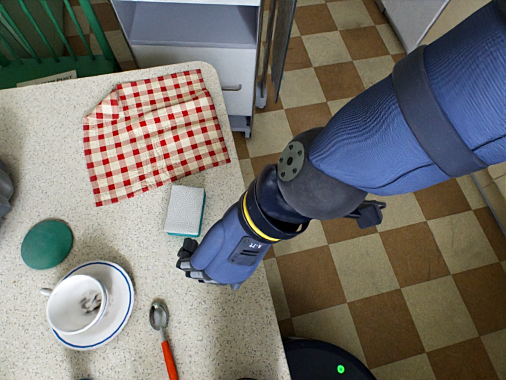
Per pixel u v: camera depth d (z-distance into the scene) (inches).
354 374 35.24
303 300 47.76
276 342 19.09
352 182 7.10
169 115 24.83
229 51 37.33
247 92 44.72
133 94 25.86
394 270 50.20
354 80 65.40
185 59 38.57
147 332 18.99
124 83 26.08
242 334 19.18
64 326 17.18
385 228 52.91
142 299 19.71
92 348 17.94
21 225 21.20
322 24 71.52
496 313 48.30
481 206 55.33
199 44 36.30
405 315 47.58
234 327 19.32
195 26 37.02
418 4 58.70
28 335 18.64
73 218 21.55
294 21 71.49
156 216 21.88
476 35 4.73
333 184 7.60
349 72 66.20
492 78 4.51
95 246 20.87
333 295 48.25
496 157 5.30
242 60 38.73
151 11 37.67
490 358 45.77
